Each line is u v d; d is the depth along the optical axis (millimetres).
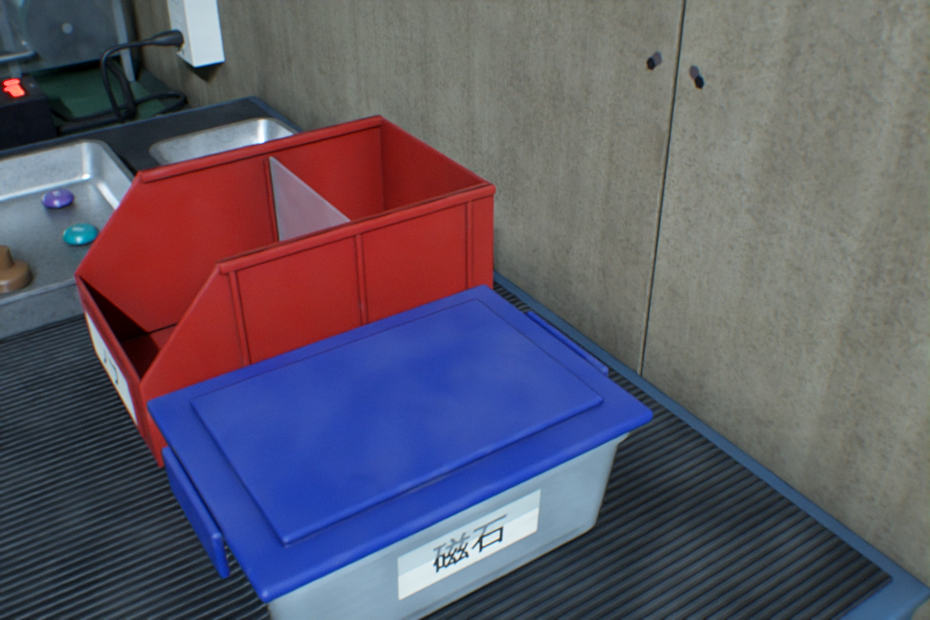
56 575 481
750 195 507
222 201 652
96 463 555
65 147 871
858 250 457
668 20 518
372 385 473
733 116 499
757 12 464
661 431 579
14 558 491
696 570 484
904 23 399
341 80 903
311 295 550
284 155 663
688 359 594
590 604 466
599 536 505
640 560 490
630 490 535
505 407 458
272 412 455
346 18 853
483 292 558
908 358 451
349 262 554
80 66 1475
